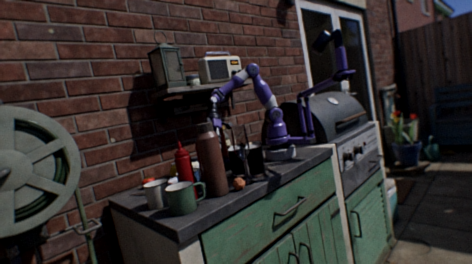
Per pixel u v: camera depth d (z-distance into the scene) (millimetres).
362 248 1440
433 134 3592
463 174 2736
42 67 990
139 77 1247
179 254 681
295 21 2211
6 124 746
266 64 1907
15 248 876
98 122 1113
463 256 1585
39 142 800
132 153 1205
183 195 744
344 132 1468
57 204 817
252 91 1786
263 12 1916
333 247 1216
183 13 1441
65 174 861
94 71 1114
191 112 1443
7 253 866
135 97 1229
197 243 720
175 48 1205
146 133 1256
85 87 1086
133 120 1215
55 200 814
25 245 918
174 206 747
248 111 1750
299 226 1052
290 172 1000
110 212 1125
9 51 927
